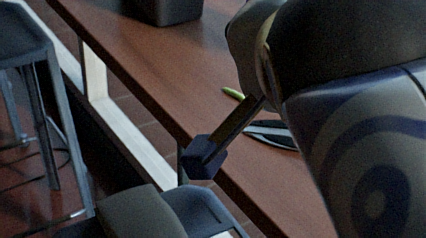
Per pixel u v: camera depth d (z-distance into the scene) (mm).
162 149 2280
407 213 164
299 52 224
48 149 2152
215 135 384
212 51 1008
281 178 772
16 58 1554
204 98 901
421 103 183
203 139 388
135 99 2522
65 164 2394
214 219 1149
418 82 190
